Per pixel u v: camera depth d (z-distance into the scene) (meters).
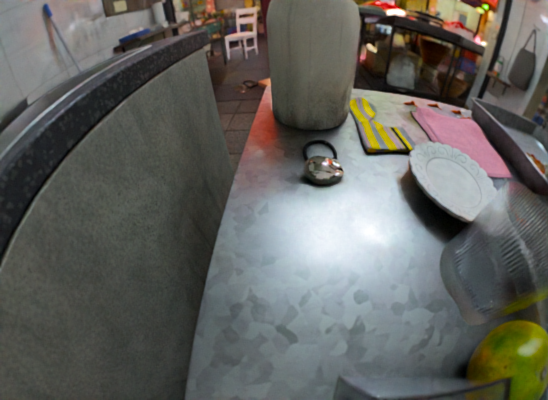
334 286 0.151
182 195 0.296
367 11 1.438
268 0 0.242
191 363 0.111
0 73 0.223
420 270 0.151
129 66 0.154
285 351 0.120
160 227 0.240
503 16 0.814
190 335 0.290
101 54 0.792
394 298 0.139
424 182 0.187
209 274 0.160
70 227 0.109
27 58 0.335
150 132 0.210
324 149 0.260
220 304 0.143
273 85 0.269
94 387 0.085
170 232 0.263
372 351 0.114
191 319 0.302
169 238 0.260
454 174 0.203
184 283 0.293
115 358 0.125
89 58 0.715
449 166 0.212
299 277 0.157
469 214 0.158
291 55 0.213
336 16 0.171
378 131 0.275
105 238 0.147
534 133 0.316
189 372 0.107
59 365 0.063
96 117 0.129
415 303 0.133
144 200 0.208
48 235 0.087
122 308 0.156
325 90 0.240
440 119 0.313
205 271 0.376
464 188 0.188
